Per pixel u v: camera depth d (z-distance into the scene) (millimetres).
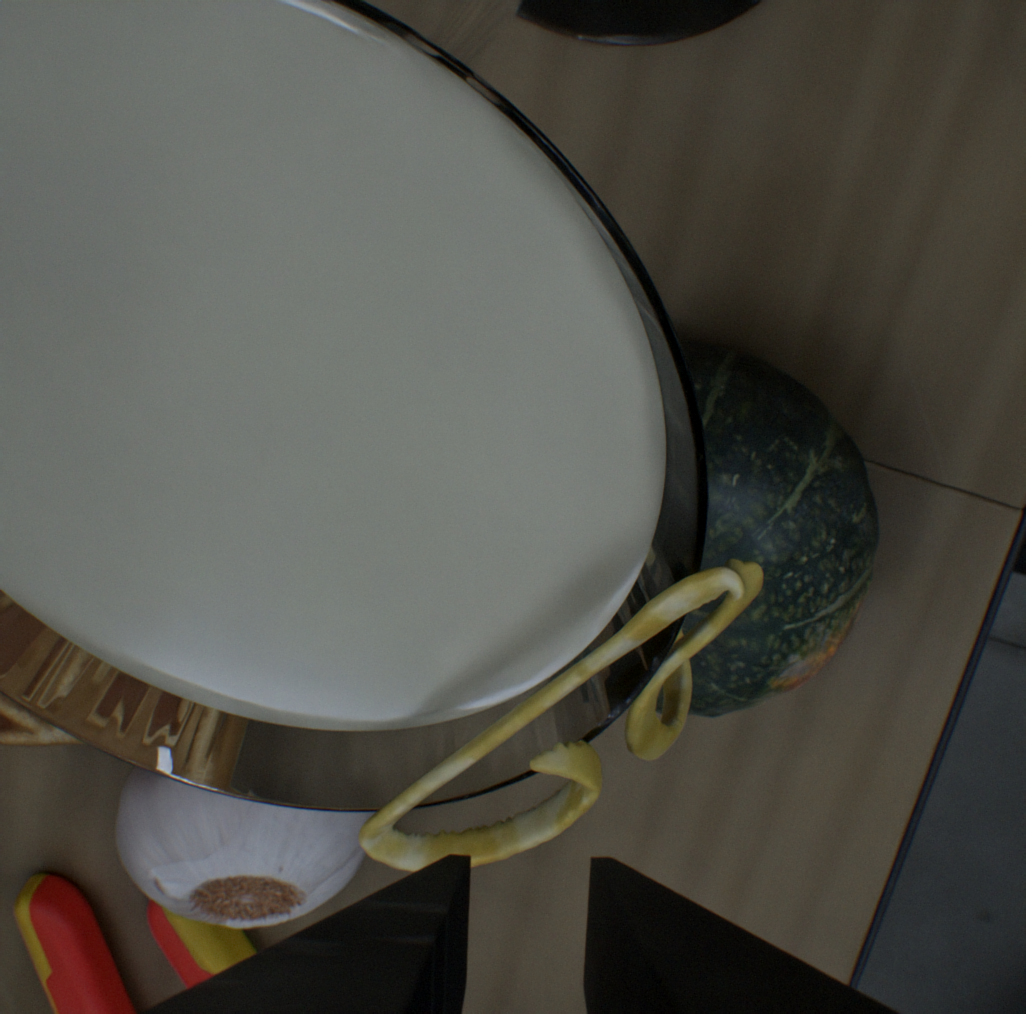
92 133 268
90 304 282
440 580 291
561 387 269
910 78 420
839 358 458
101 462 297
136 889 614
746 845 541
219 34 255
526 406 272
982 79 416
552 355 267
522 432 274
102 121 266
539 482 278
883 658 498
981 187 428
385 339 273
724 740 524
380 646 301
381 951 149
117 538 304
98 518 302
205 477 293
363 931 153
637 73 435
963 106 420
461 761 291
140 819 532
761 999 142
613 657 275
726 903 553
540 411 272
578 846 557
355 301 271
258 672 310
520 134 251
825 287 450
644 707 288
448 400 275
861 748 514
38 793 604
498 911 578
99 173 271
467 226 260
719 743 525
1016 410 453
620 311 261
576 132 446
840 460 441
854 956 551
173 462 293
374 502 287
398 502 286
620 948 160
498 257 261
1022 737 1683
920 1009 1872
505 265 262
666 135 441
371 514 289
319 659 305
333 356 276
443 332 270
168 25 257
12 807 610
